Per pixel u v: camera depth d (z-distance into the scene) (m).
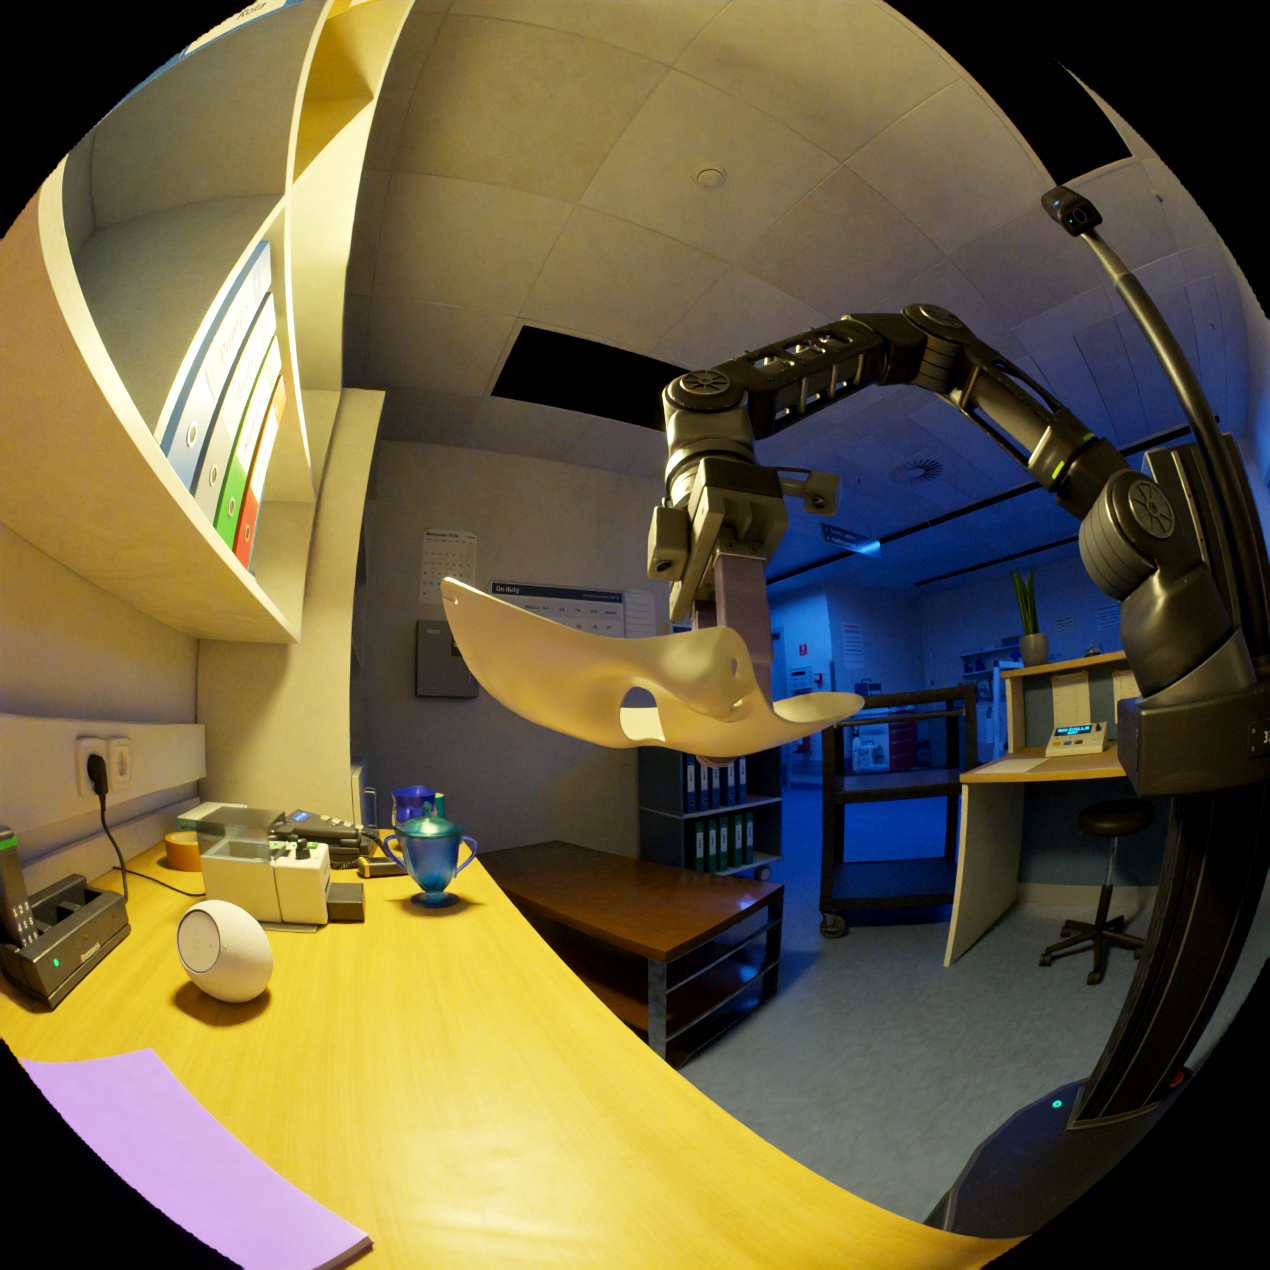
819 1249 0.070
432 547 2.612
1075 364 1.467
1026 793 1.628
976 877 1.354
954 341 0.379
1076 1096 0.243
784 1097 0.811
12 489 0.176
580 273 1.518
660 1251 0.090
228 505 0.481
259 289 0.374
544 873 1.742
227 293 0.314
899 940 1.572
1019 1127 0.270
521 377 2.148
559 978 0.426
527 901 1.453
